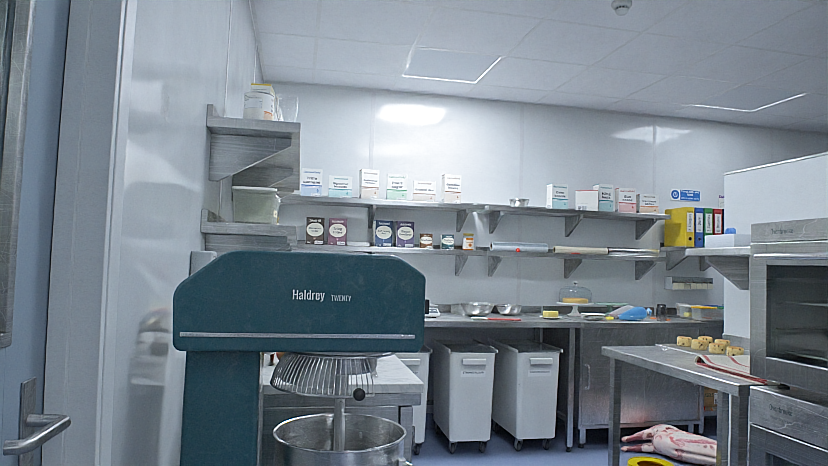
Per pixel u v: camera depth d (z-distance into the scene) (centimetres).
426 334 449.7
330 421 154.1
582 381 403.7
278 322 125.3
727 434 279.3
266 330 124.7
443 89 446.9
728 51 347.1
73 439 89.3
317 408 172.9
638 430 454.7
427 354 379.2
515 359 396.2
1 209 75.8
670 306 492.1
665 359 239.0
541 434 392.5
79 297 90.6
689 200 500.2
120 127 95.9
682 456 372.3
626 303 457.3
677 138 501.6
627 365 411.0
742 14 295.9
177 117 142.6
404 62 388.6
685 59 363.9
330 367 126.2
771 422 175.3
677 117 502.2
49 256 88.9
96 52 92.8
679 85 415.9
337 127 444.2
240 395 127.1
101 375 91.9
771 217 264.1
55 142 89.2
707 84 410.9
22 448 70.2
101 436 91.9
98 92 92.6
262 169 265.7
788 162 255.2
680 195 498.7
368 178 427.1
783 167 258.2
